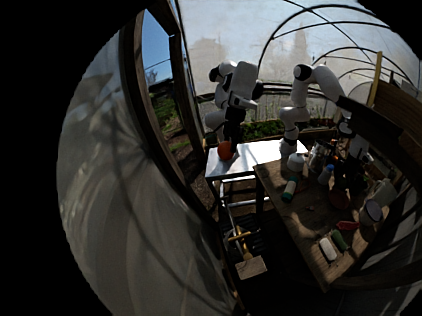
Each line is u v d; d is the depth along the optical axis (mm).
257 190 736
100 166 636
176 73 784
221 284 616
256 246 769
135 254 686
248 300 605
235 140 380
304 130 2227
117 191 157
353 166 402
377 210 326
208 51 11639
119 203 156
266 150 996
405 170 64
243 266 223
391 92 55
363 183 434
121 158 1409
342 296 220
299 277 420
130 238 170
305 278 358
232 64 418
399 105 53
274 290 671
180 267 747
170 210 1185
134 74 128
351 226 358
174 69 737
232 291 605
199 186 1470
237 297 584
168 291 148
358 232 342
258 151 985
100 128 678
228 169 829
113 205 114
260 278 757
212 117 629
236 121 373
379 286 64
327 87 375
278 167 626
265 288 689
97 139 645
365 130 112
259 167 626
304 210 444
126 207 180
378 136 95
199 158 1722
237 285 706
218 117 635
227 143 426
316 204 460
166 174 431
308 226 394
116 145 145
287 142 891
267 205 1289
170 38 410
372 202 359
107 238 79
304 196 492
